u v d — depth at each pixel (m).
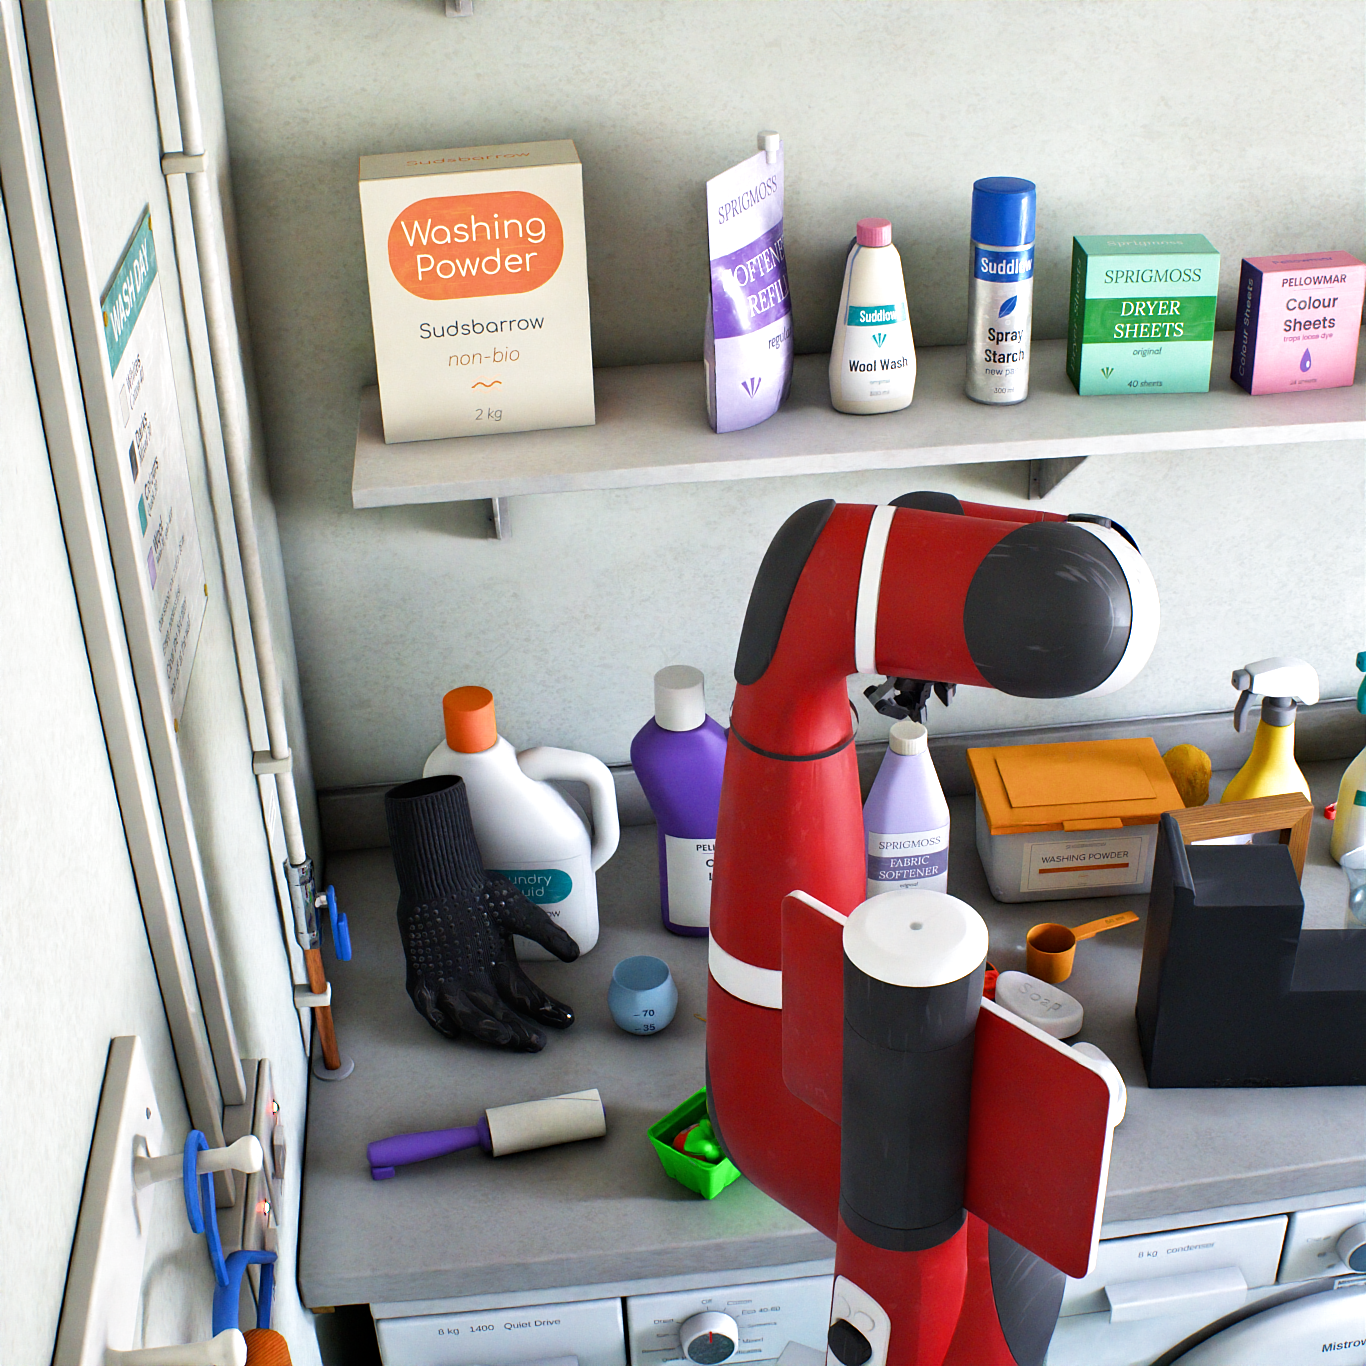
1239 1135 1.696
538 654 2.039
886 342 1.736
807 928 1.203
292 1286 1.563
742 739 1.240
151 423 1.270
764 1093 1.335
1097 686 1.187
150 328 1.286
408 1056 1.820
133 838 1.098
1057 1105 1.086
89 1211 0.901
